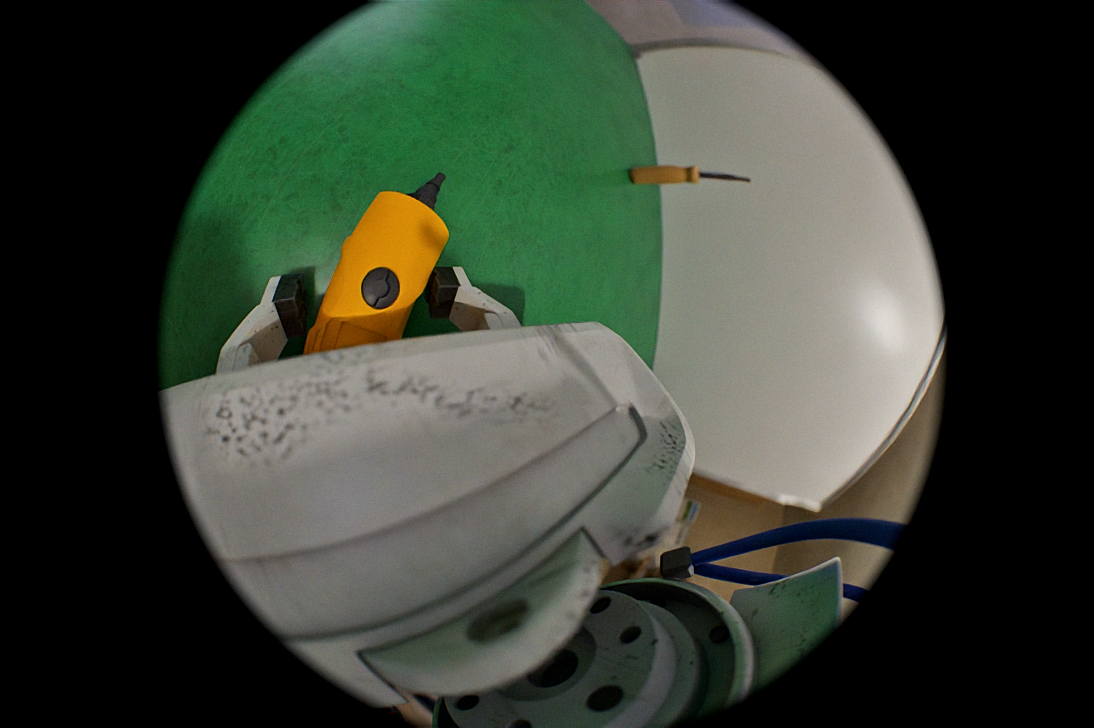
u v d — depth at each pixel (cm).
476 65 5.7
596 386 7.1
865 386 16.6
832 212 13.1
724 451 60.0
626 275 31.3
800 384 34.3
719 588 71.0
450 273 8.3
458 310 8.6
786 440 41.1
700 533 118.9
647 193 32.7
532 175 13.4
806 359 31.3
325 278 6.1
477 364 5.2
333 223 5.5
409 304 6.8
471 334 5.8
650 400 8.0
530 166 12.9
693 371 57.1
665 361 62.1
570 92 12.2
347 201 5.6
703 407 59.6
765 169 20.4
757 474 52.4
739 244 34.0
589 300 24.2
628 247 29.8
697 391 58.9
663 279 50.9
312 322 6.0
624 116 20.7
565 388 6.3
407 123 5.7
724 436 57.9
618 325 32.9
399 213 5.3
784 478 43.8
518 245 14.6
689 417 64.9
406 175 7.3
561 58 9.1
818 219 16.9
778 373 38.6
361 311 5.1
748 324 40.6
